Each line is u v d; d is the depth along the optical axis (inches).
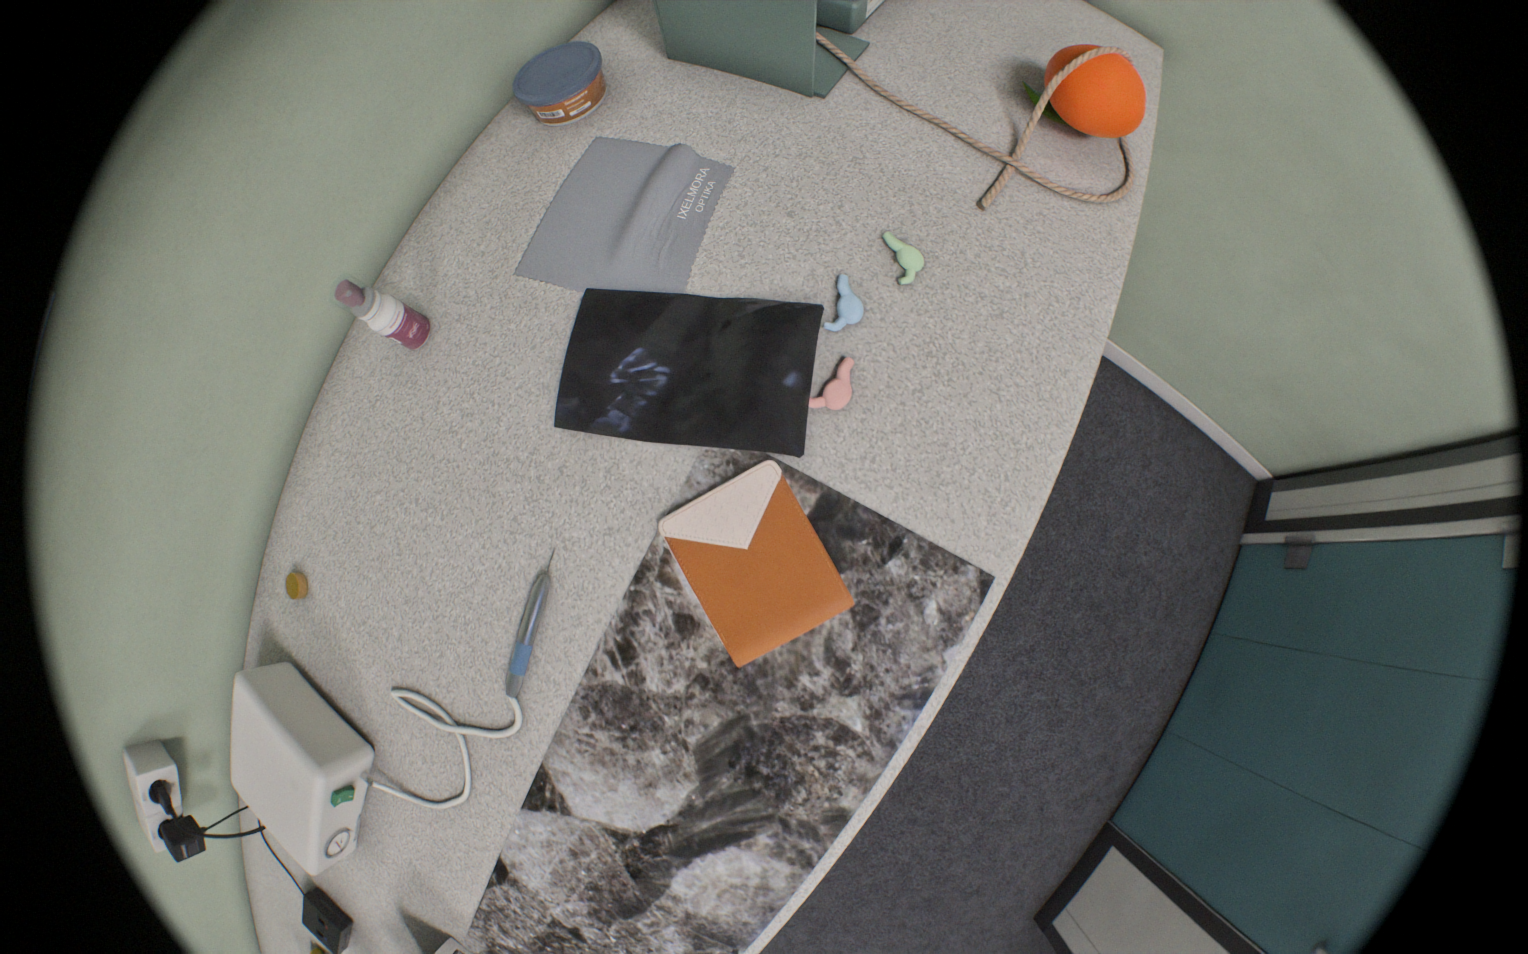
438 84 12.73
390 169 13.45
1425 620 16.48
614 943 13.68
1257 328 30.44
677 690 14.37
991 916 45.23
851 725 14.15
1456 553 14.29
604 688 14.43
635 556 14.74
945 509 14.58
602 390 14.54
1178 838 33.99
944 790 46.94
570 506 14.90
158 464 8.76
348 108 10.02
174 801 8.51
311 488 15.30
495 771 14.35
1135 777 45.99
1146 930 28.99
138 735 7.76
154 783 7.49
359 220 13.53
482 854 14.10
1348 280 18.73
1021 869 45.68
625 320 14.69
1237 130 17.46
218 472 11.78
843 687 14.24
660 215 15.37
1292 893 16.82
